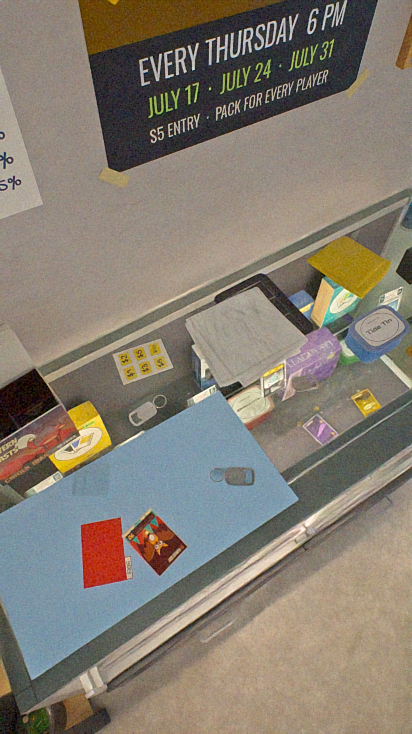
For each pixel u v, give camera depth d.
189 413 0.842
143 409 0.843
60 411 0.729
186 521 0.746
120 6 0.517
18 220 0.647
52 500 0.763
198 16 0.572
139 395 1.168
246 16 0.605
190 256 0.907
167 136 0.675
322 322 1.268
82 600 0.689
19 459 0.750
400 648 1.478
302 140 0.838
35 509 0.756
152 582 0.701
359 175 1.017
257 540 0.742
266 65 0.677
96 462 0.796
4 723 1.193
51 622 0.674
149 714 1.391
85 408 0.989
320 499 0.789
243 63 0.654
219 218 0.871
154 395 1.212
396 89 0.874
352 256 1.023
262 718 1.387
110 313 0.903
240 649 1.476
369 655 1.468
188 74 0.621
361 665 1.454
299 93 0.750
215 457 0.800
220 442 0.814
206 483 0.778
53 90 0.546
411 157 1.077
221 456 0.801
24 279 0.728
